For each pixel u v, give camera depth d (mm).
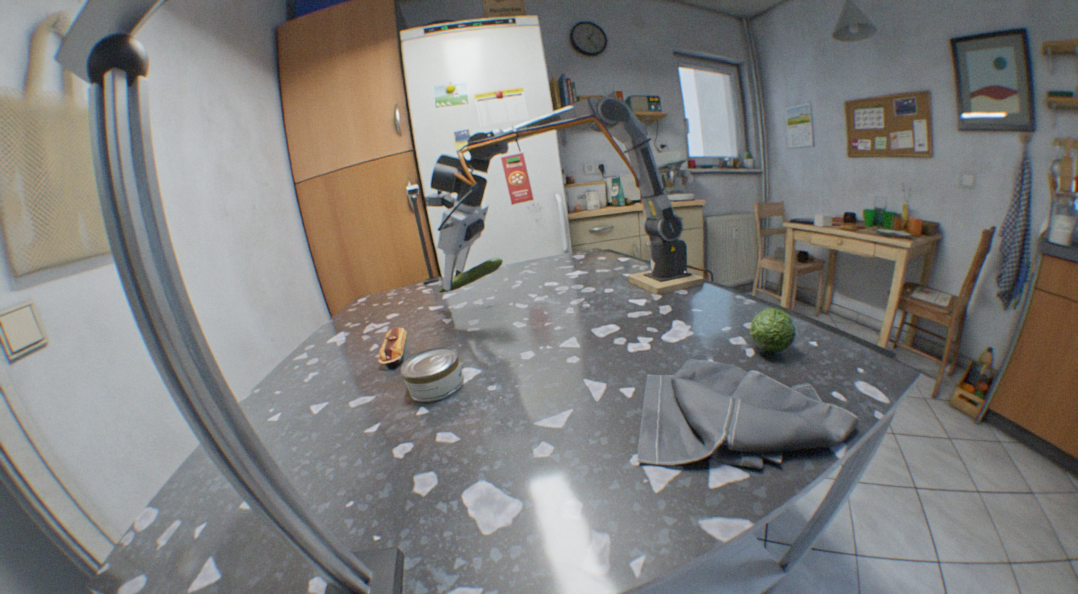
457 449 298
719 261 2240
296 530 112
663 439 267
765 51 1692
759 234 1913
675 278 674
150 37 263
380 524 210
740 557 487
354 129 1074
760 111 1990
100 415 228
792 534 636
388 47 981
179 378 76
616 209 1625
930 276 1038
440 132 1089
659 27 1638
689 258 1849
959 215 790
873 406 219
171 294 76
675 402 313
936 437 651
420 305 845
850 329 1568
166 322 71
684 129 2012
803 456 203
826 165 1602
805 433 201
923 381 929
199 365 88
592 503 218
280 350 899
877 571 409
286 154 1027
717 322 478
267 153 889
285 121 975
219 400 95
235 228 723
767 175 2137
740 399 272
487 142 522
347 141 1084
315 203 1134
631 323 530
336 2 868
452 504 231
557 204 1286
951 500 427
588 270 935
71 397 175
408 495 242
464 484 252
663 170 1886
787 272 1620
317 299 1226
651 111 1693
